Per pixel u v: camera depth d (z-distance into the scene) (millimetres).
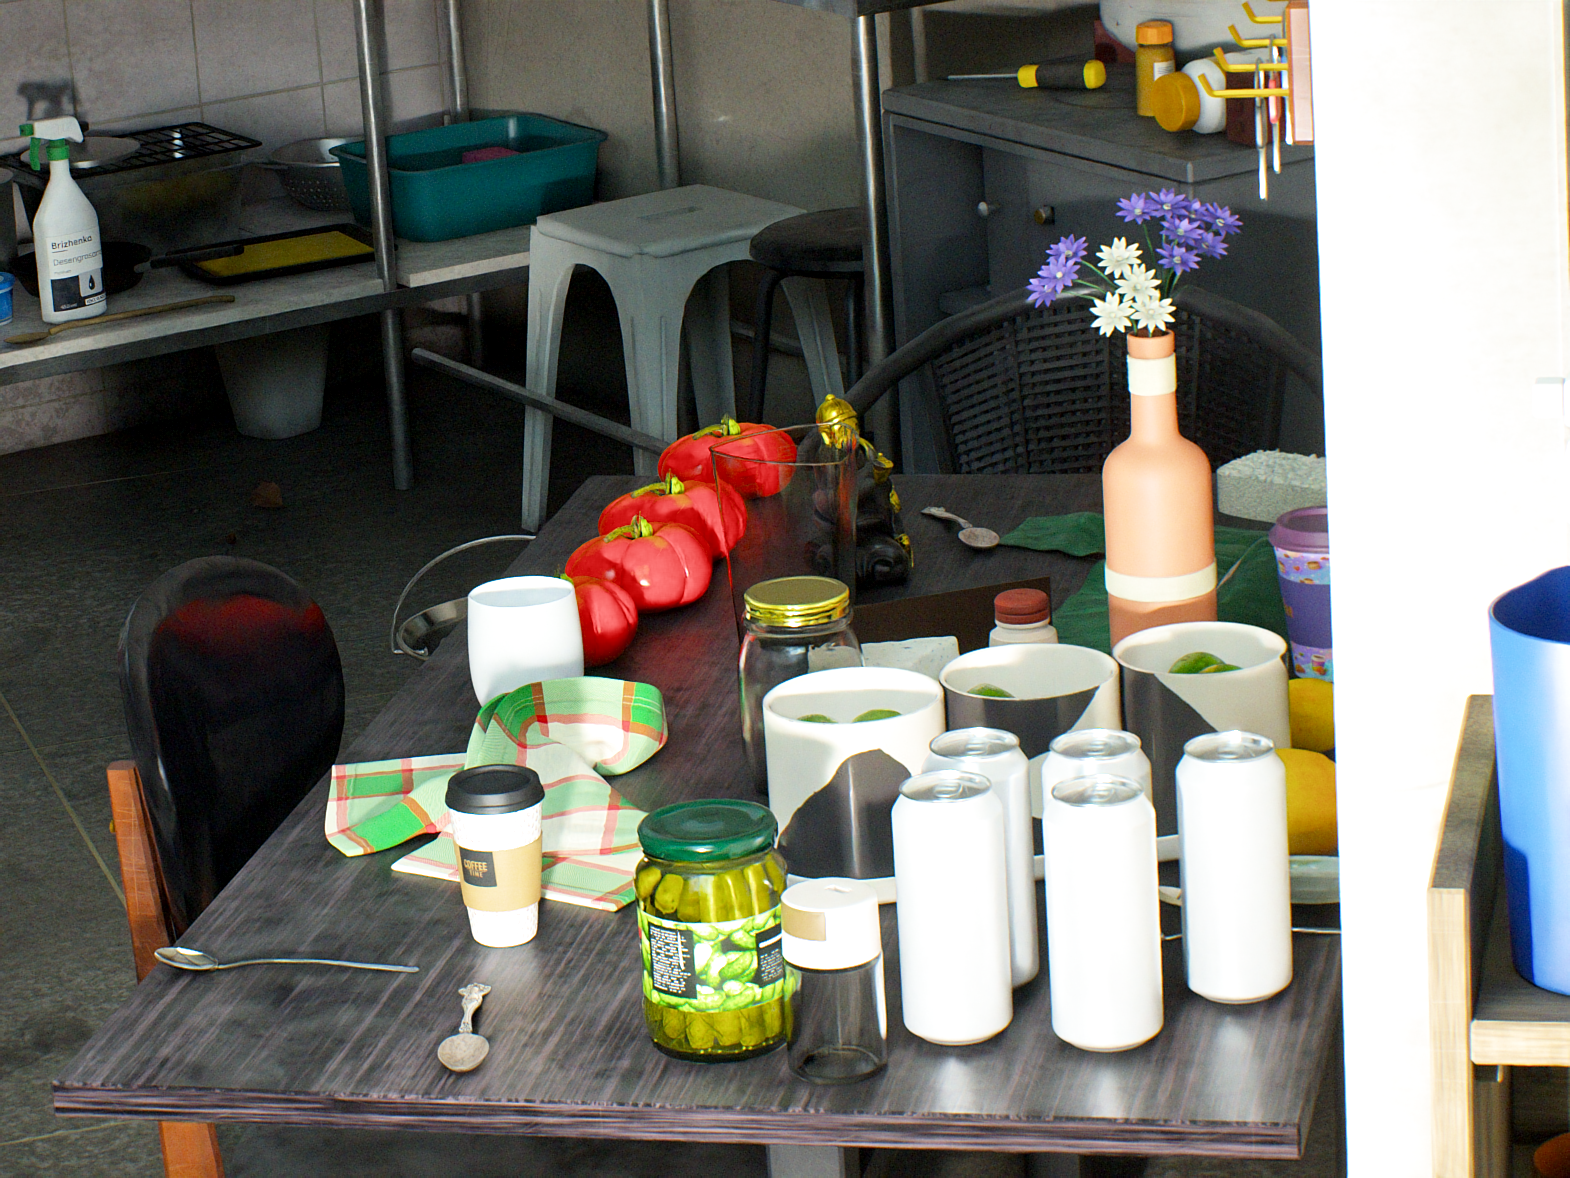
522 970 2951
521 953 2980
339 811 3264
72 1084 2832
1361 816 2272
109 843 5412
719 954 2750
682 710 3433
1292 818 2951
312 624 3570
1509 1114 2240
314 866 3172
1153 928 2726
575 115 7136
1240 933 2772
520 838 2968
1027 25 5973
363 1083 2793
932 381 4435
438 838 3192
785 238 5953
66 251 6573
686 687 3485
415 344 7505
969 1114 2671
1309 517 3381
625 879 3083
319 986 2954
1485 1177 2072
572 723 3340
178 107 7240
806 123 6519
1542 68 2154
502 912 2981
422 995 2924
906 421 5475
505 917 2984
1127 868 2704
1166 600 3197
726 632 3610
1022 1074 2719
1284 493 3755
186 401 7337
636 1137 2733
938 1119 2675
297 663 3551
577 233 6335
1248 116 4909
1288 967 2794
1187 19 5109
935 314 5460
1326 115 2189
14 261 6830
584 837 3154
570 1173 3284
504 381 6491
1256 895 2767
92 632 6245
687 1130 2722
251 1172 3344
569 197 6998
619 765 3304
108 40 7165
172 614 3396
